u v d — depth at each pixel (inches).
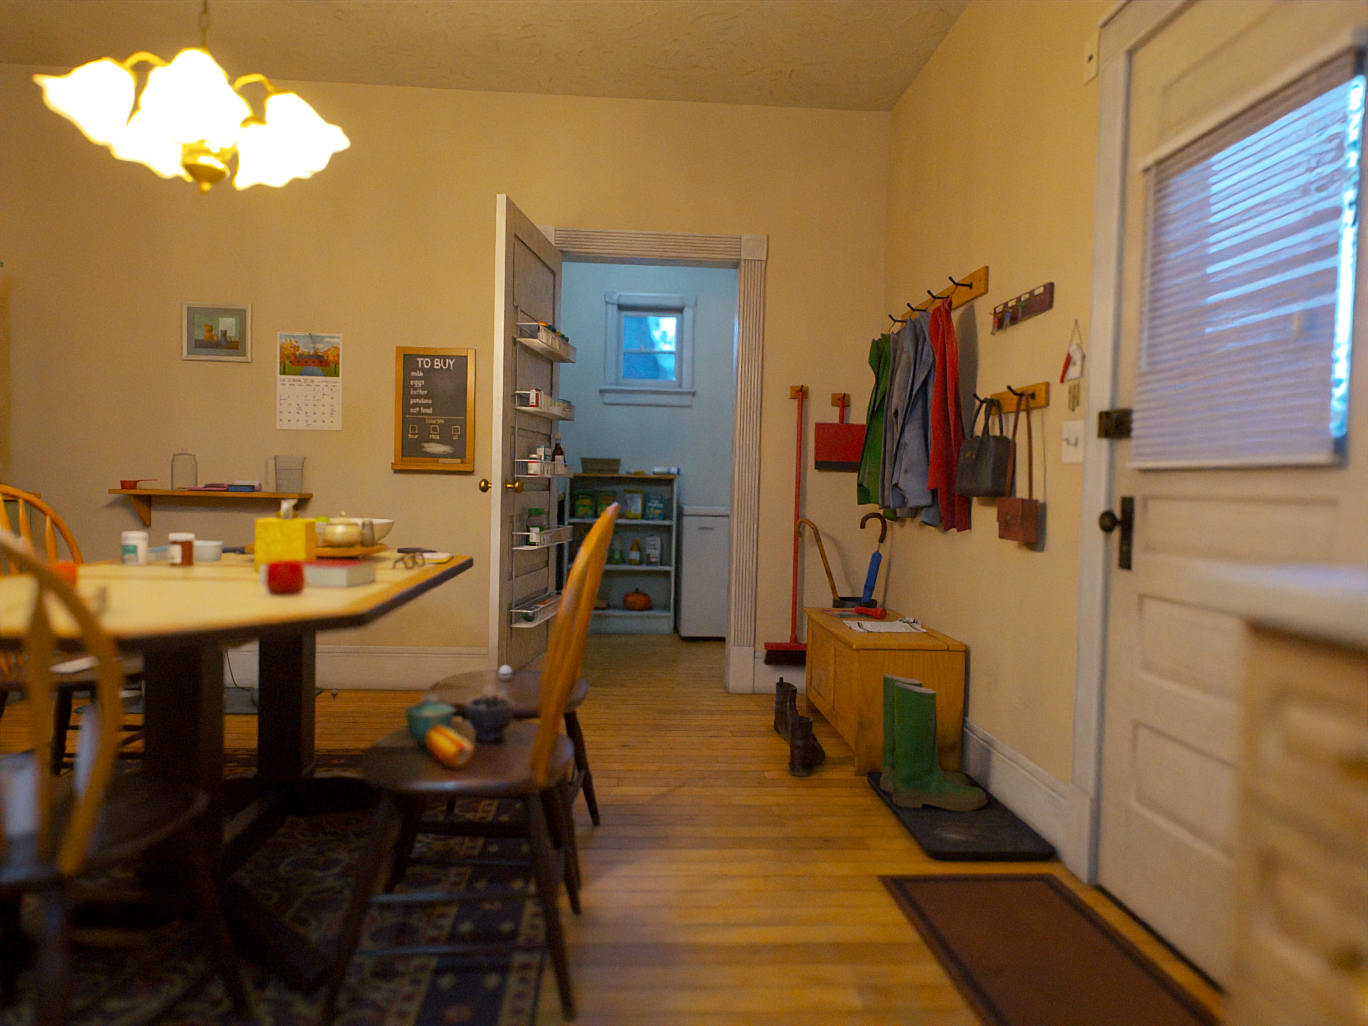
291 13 136.24
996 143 117.82
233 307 159.33
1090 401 91.01
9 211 157.12
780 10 131.61
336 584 75.22
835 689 134.99
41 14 138.90
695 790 113.90
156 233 158.76
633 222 163.83
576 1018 65.08
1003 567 112.51
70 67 156.85
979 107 123.85
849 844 97.96
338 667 162.78
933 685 121.53
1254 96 67.59
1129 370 85.58
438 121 161.04
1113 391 87.78
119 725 48.12
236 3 133.84
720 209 164.72
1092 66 93.47
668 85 157.19
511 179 162.20
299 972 66.62
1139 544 83.39
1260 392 66.63
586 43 142.94
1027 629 105.55
